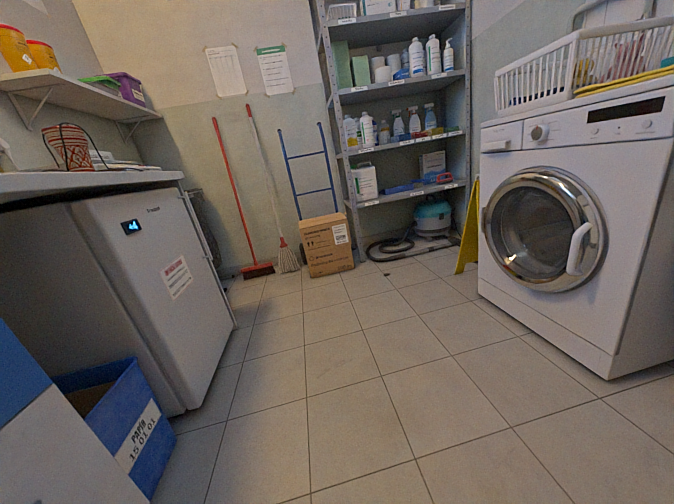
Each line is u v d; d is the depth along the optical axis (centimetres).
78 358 79.4
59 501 44.5
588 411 72.7
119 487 55.7
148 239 86.4
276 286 192.2
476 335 108.0
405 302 140.9
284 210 220.8
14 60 98.8
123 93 159.3
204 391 98.5
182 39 171.4
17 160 104.4
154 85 176.9
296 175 213.0
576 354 86.1
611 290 71.0
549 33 120.2
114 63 169.4
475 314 120.8
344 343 118.5
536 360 91.4
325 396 93.4
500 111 98.2
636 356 76.7
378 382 94.9
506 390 82.9
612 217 66.8
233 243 222.6
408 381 92.9
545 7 119.3
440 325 118.0
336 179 219.8
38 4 131.7
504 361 93.4
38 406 44.7
